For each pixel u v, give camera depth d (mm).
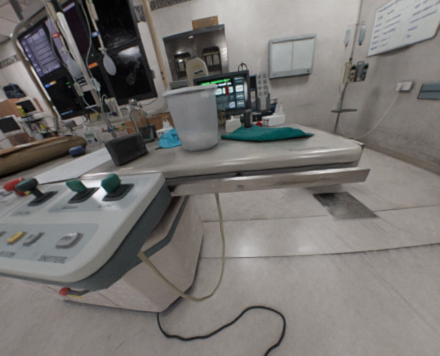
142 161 314
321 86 2404
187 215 687
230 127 469
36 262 108
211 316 625
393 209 987
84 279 113
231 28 2091
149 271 469
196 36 1824
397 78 1516
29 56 1075
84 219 146
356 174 198
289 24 2003
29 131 2440
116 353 535
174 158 299
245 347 517
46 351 542
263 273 763
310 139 290
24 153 452
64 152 584
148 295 499
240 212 1230
